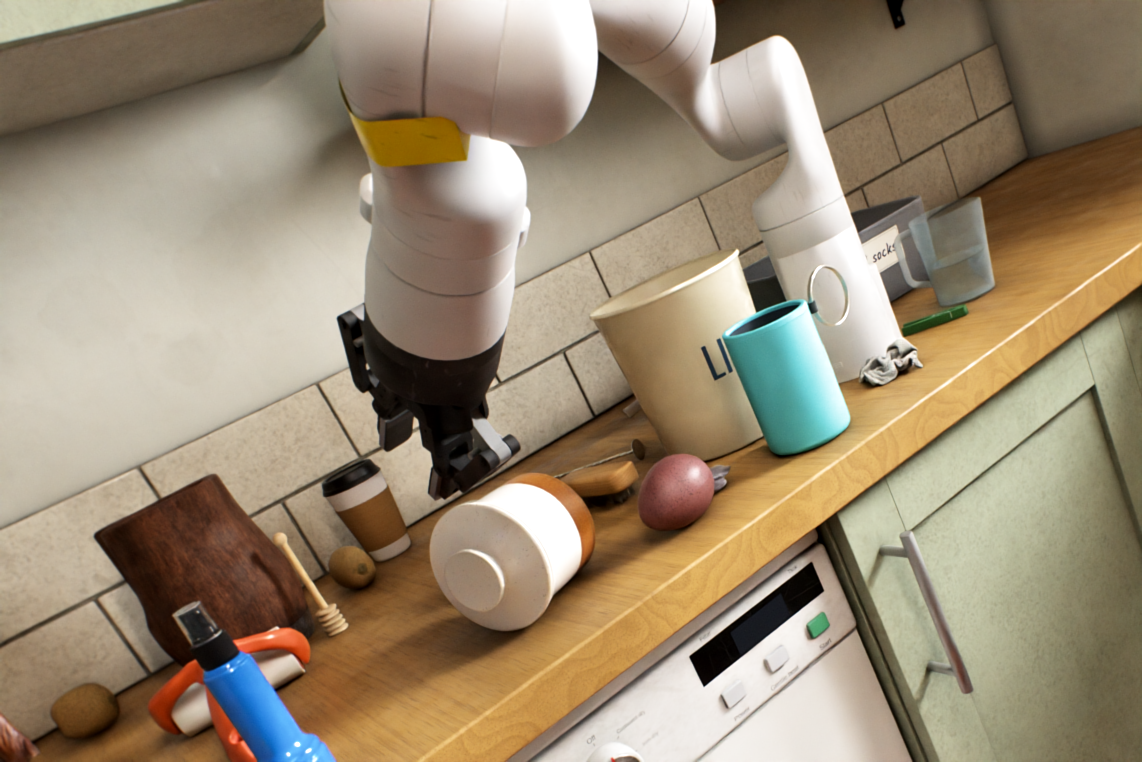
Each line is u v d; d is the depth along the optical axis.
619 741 0.856
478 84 0.433
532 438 1.413
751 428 1.054
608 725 0.850
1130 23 1.706
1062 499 1.133
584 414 1.455
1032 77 1.868
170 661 1.186
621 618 0.801
